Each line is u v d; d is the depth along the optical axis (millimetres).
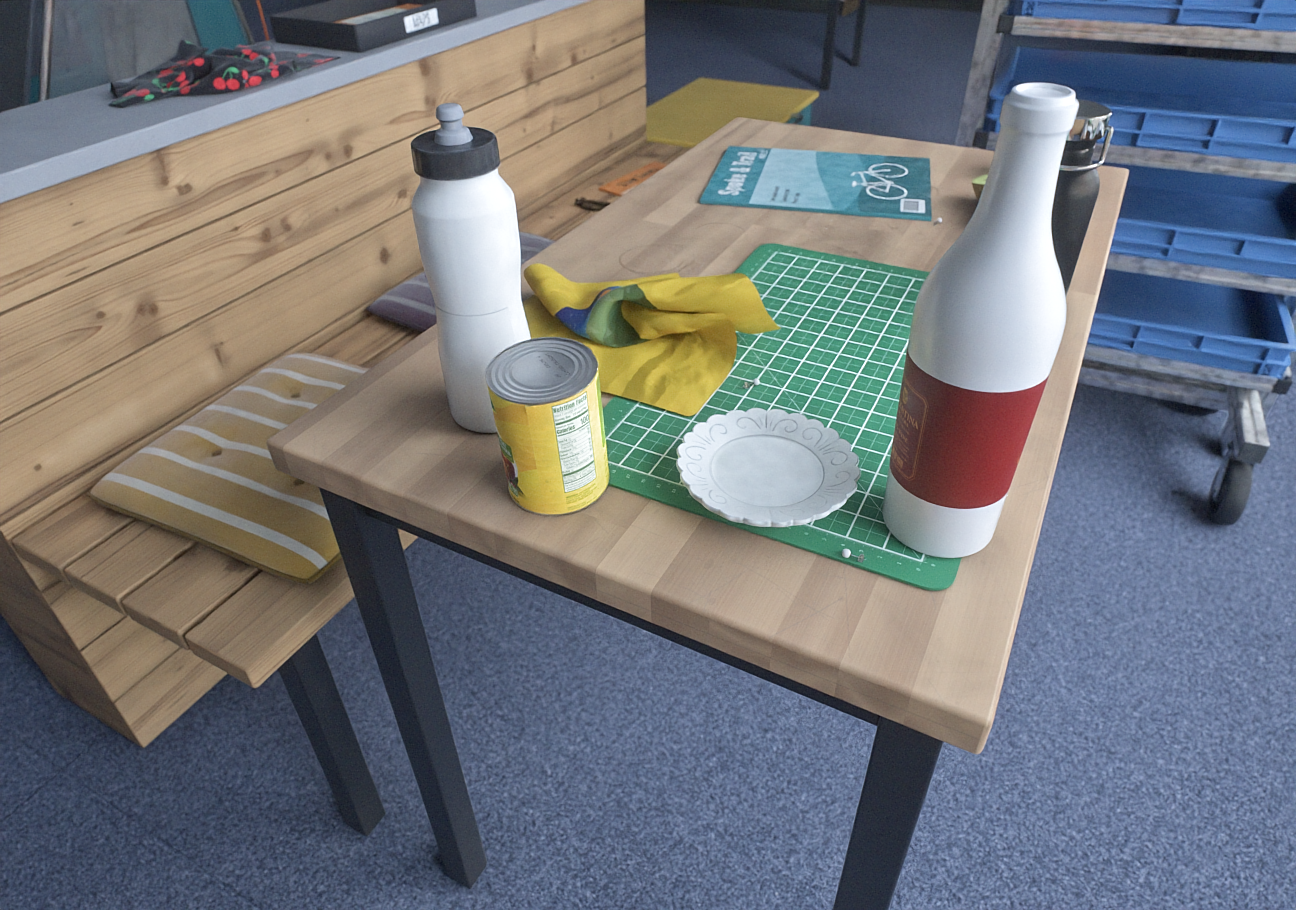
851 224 998
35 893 1134
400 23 1368
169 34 2440
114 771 1276
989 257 445
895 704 489
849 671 493
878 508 597
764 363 753
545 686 1381
